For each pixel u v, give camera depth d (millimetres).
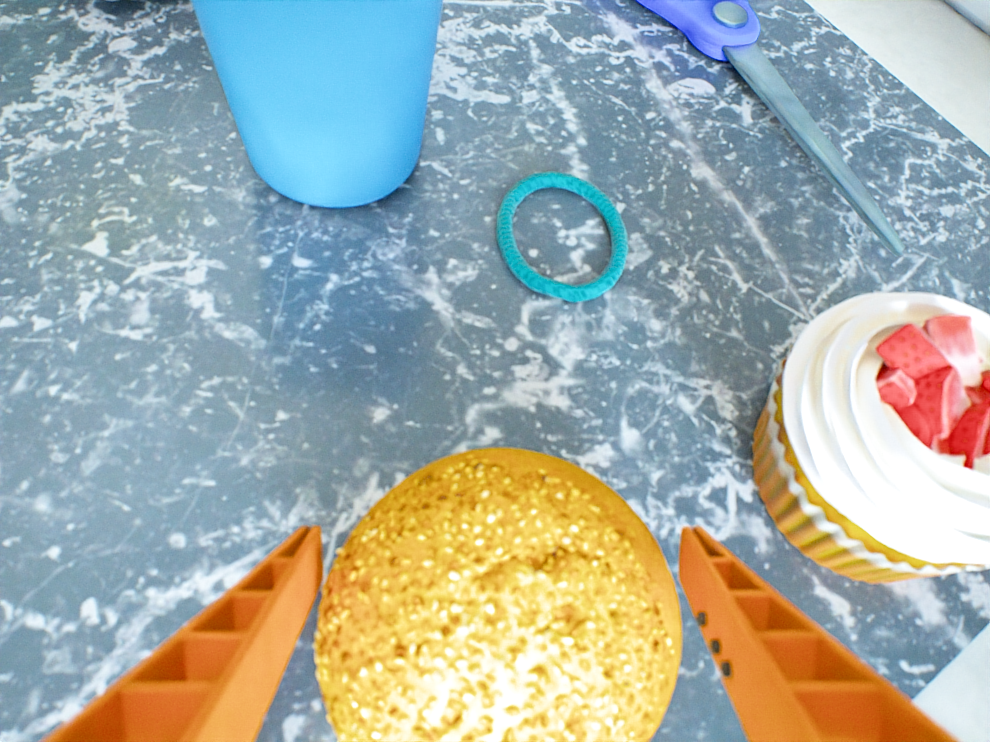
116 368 193
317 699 162
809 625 120
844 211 251
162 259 210
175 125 234
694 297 226
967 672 186
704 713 171
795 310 229
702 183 249
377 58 174
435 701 134
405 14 166
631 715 143
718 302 227
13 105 230
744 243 239
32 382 188
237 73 181
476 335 211
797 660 118
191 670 119
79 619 164
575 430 201
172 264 210
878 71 289
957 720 180
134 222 215
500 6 280
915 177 263
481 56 265
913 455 157
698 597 147
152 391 191
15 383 188
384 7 162
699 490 197
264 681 122
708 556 146
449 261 222
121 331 198
